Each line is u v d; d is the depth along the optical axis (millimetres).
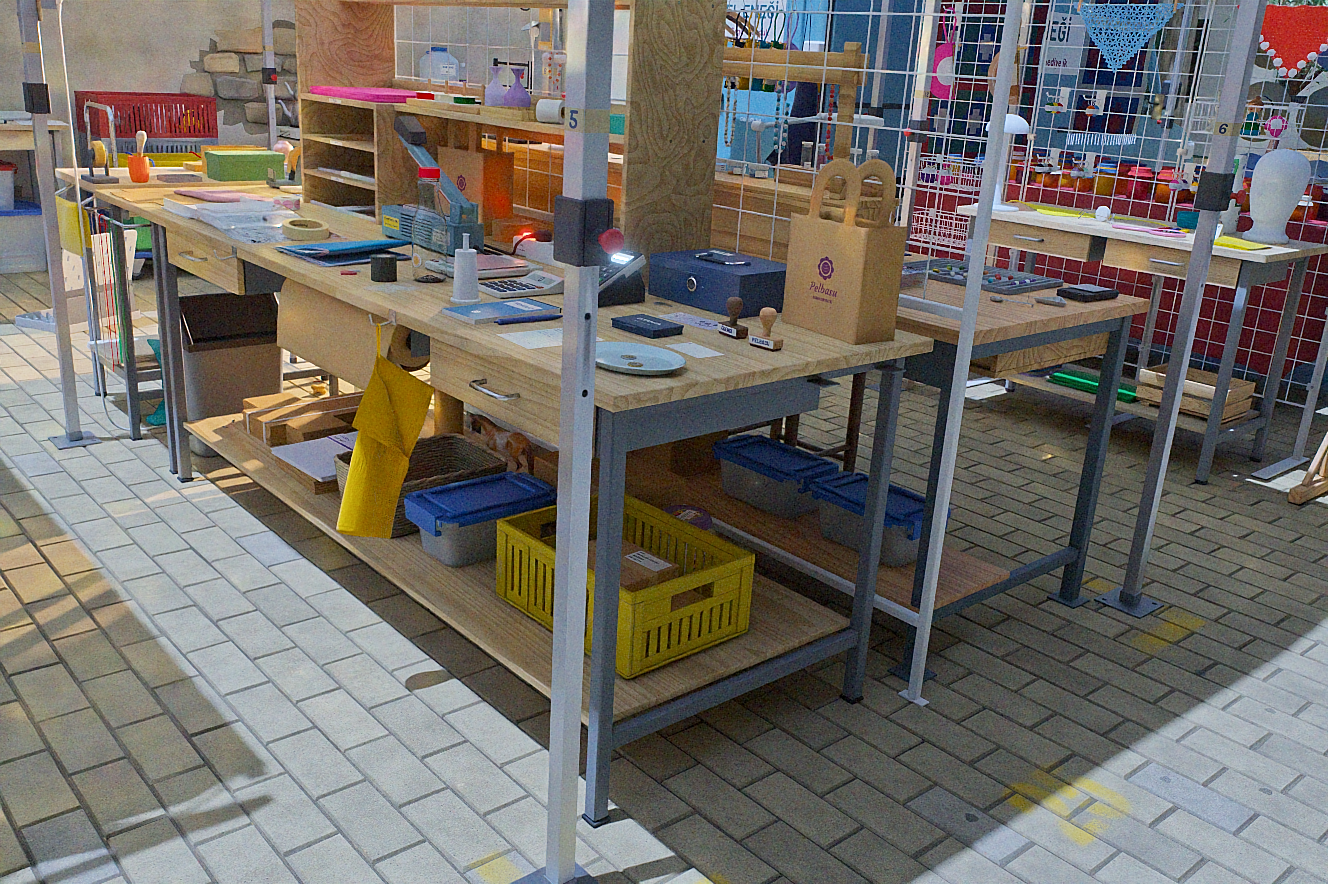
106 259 4763
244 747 2046
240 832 1827
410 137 2654
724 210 2566
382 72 3306
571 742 1635
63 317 3349
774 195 2445
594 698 1825
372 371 2245
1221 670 2529
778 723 2220
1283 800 2076
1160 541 3225
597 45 1331
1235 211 3832
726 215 2564
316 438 2996
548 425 1794
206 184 3574
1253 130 3812
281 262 2402
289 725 2118
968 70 5757
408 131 2655
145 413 3768
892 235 1970
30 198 6174
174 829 1826
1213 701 2396
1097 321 2451
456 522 2313
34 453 3362
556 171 3009
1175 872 1868
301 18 3113
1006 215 4035
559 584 1561
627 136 2239
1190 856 1909
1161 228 3813
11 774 1934
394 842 1826
